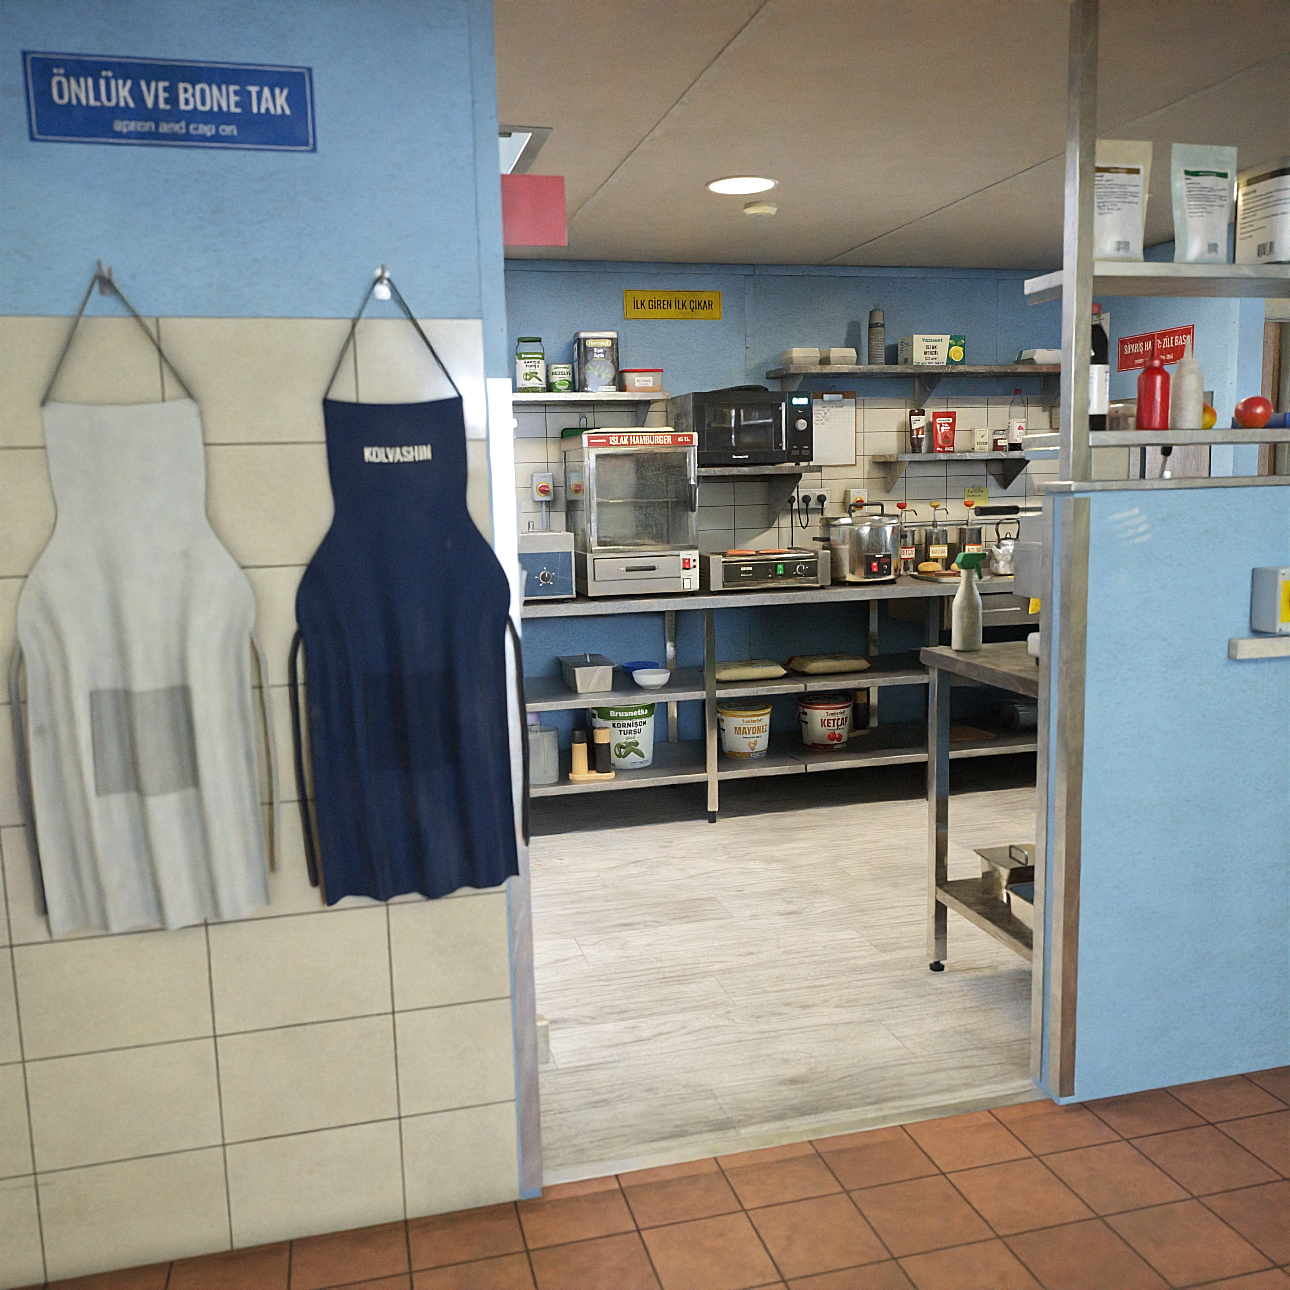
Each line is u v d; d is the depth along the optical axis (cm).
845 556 469.8
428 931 210.5
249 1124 206.9
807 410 466.4
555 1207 219.0
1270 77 272.0
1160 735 243.8
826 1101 253.5
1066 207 230.1
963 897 304.9
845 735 488.9
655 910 367.7
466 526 201.9
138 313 186.0
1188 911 251.3
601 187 357.5
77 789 190.6
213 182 186.3
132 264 184.9
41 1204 199.8
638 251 461.9
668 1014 296.4
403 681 199.2
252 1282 200.5
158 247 185.5
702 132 303.9
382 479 197.6
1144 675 241.0
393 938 209.1
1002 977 312.9
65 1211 201.0
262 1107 207.1
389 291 194.7
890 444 521.3
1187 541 239.4
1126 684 240.2
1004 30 238.5
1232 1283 194.1
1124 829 244.6
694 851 424.5
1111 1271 197.7
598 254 465.9
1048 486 237.7
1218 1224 209.2
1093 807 242.0
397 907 208.5
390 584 199.0
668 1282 197.8
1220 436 252.1
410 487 199.0
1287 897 257.4
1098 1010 248.8
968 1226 210.4
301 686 199.5
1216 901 252.8
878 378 516.4
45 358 183.5
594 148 316.1
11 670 185.4
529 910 214.4
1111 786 242.4
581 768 450.3
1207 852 250.5
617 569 438.0
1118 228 250.7
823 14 227.7
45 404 183.9
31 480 185.2
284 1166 209.4
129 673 188.7
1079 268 228.9
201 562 191.1
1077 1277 196.5
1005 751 486.3
